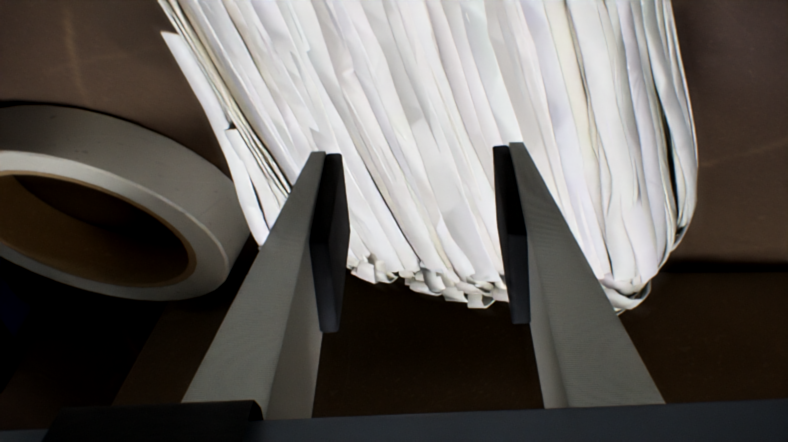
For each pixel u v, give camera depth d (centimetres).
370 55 29.3
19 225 51.0
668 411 6.5
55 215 52.1
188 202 45.1
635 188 30.6
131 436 6.3
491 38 27.7
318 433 6.5
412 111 30.4
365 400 46.4
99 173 44.0
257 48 30.3
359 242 35.3
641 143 30.4
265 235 36.7
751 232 42.1
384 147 31.7
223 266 47.8
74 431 6.4
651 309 44.5
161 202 44.7
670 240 33.6
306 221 15.1
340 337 48.9
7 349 59.9
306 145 32.6
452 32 27.9
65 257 51.6
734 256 43.5
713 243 43.2
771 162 38.7
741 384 41.2
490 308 47.2
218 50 30.9
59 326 63.0
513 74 28.4
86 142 44.3
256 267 13.8
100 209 51.5
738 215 41.5
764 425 6.3
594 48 27.2
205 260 47.7
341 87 30.4
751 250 43.0
